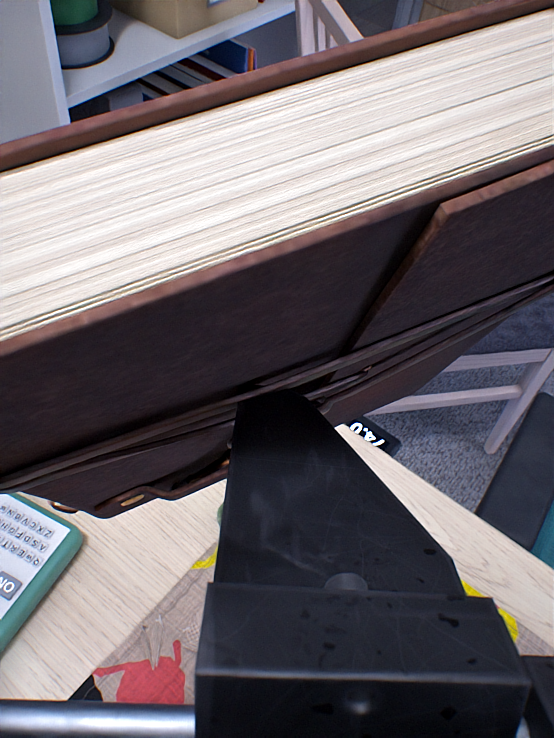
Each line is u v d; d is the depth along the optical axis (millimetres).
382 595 74
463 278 125
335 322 123
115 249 82
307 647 66
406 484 651
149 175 85
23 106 978
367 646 67
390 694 64
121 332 82
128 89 1047
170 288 78
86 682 505
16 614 505
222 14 1145
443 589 85
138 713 71
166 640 531
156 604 549
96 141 86
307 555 90
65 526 551
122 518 596
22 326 77
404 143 91
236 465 111
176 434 158
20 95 965
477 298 149
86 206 83
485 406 1674
